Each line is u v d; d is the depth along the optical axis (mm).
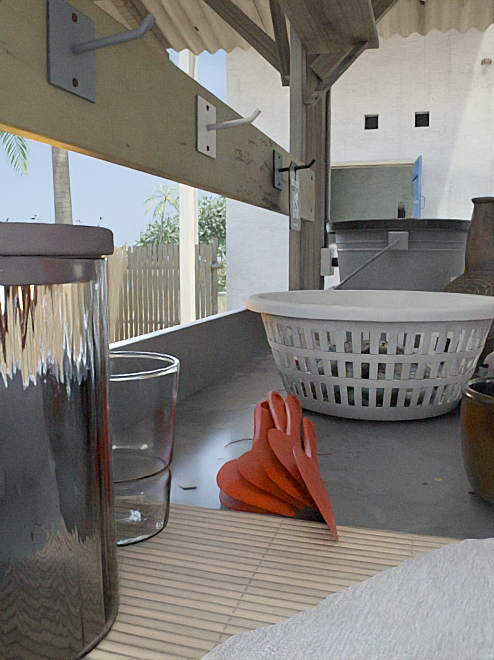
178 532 335
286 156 1092
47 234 193
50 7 388
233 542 323
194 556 308
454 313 515
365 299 779
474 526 349
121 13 2180
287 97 5360
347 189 8948
